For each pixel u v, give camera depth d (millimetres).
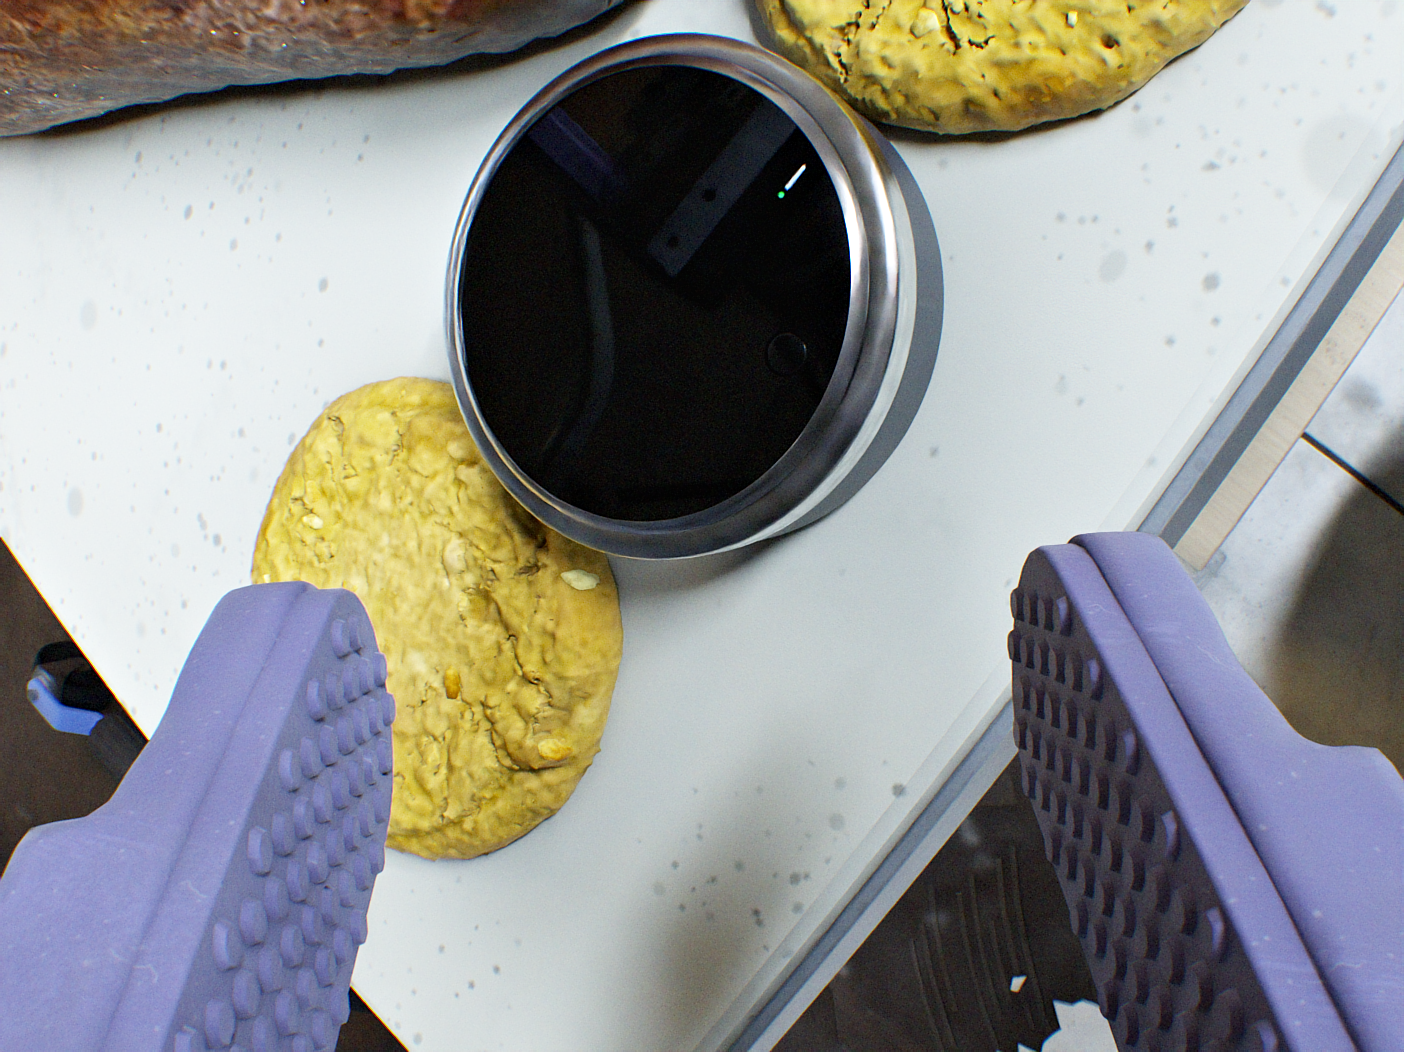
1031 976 1116
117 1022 61
